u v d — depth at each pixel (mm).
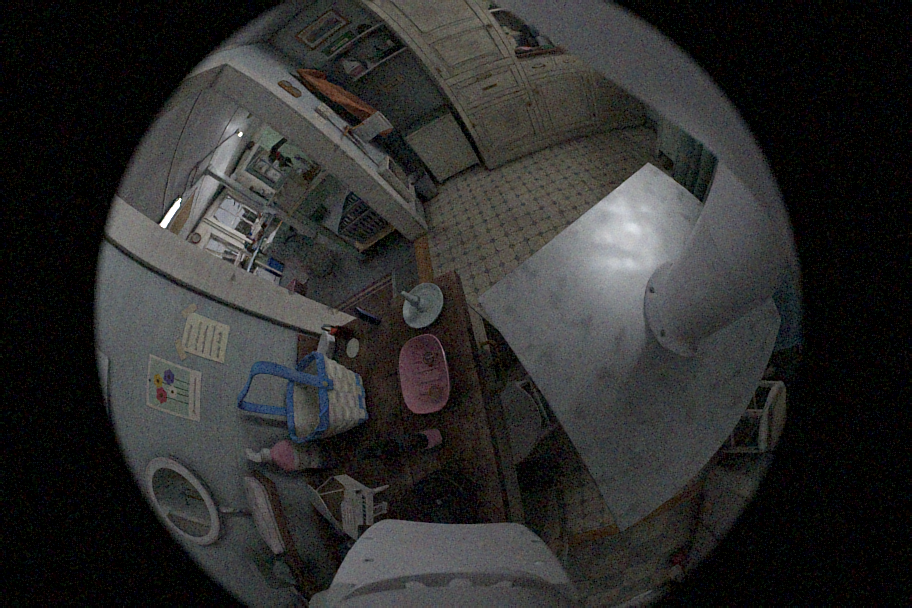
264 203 2262
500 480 256
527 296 286
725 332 122
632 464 154
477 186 1653
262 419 344
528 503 658
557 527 629
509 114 1169
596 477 171
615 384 200
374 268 1945
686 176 475
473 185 1680
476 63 772
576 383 224
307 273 2461
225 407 271
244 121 1294
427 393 342
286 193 1209
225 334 325
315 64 676
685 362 155
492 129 1294
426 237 1726
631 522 116
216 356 289
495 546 62
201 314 273
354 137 1151
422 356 370
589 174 1186
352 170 1098
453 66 794
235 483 203
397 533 76
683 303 127
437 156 1615
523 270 300
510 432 617
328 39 482
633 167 1008
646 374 182
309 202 1347
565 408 221
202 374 244
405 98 1260
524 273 298
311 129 760
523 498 722
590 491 696
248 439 290
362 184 1212
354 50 687
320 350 498
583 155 1247
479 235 1480
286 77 518
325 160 974
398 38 629
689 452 112
